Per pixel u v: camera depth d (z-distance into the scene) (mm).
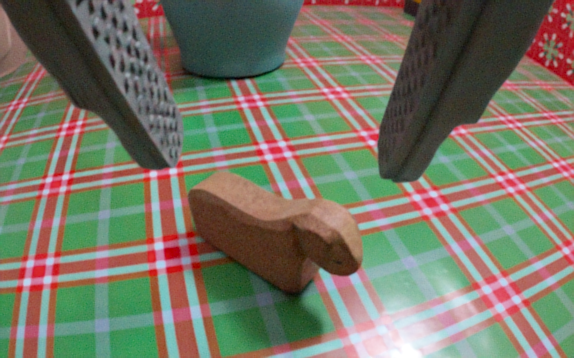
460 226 242
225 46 374
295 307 193
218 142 309
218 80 403
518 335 174
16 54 426
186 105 357
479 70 58
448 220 247
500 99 412
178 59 453
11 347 152
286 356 170
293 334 180
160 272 205
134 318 180
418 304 194
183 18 356
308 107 361
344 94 387
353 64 456
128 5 70
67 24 53
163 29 559
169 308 187
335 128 333
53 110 351
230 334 178
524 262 216
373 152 306
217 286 201
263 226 181
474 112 70
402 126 82
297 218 168
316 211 167
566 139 350
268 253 189
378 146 109
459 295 198
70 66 63
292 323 185
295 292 200
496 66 56
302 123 337
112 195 253
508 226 242
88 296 187
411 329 182
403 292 201
